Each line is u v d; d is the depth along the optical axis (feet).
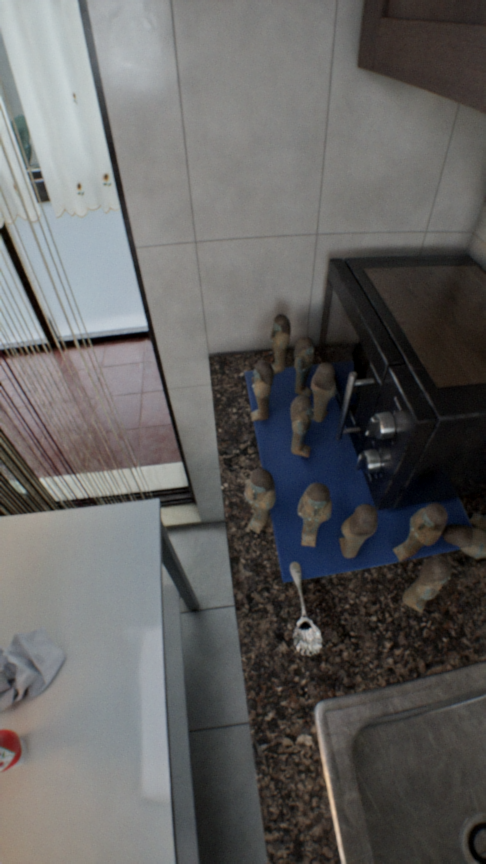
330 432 2.734
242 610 1.985
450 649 1.842
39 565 2.573
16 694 2.025
